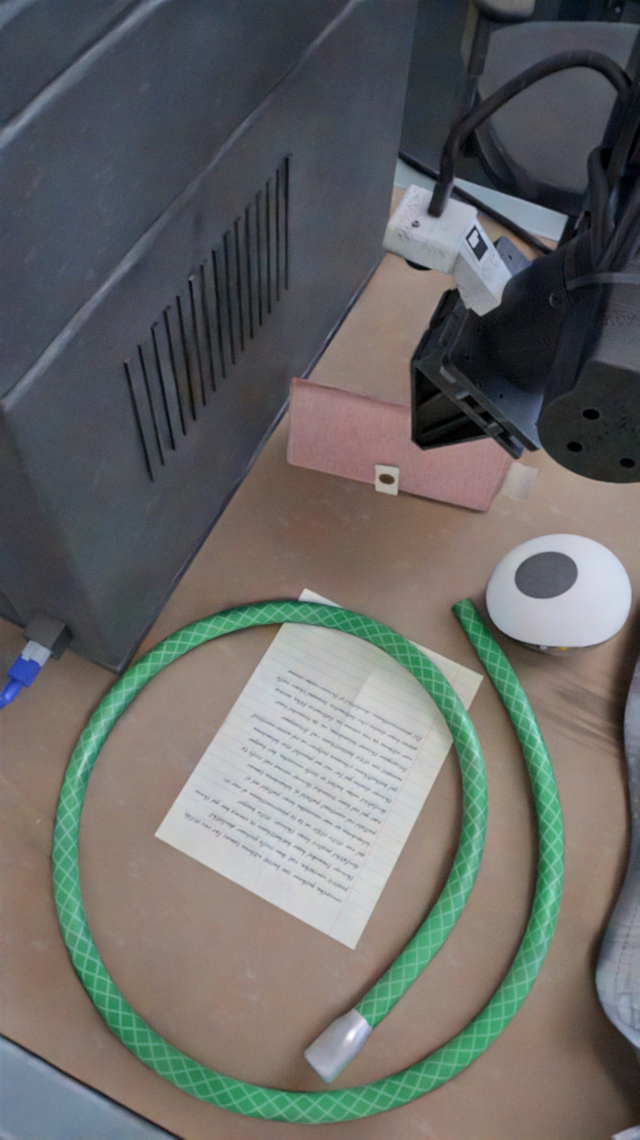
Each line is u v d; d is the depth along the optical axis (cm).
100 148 28.4
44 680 52.2
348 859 47.7
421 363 45.4
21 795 48.8
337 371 64.9
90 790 49.1
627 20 253.9
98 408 35.8
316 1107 40.6
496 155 130.1
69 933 44.0
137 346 36.7
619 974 43.9
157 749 50.4
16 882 46.4
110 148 29.0
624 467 35.8
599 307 32.6
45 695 51.7
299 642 54.0
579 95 133.4
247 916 46.1
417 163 76.4
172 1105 41.6
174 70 30.5
